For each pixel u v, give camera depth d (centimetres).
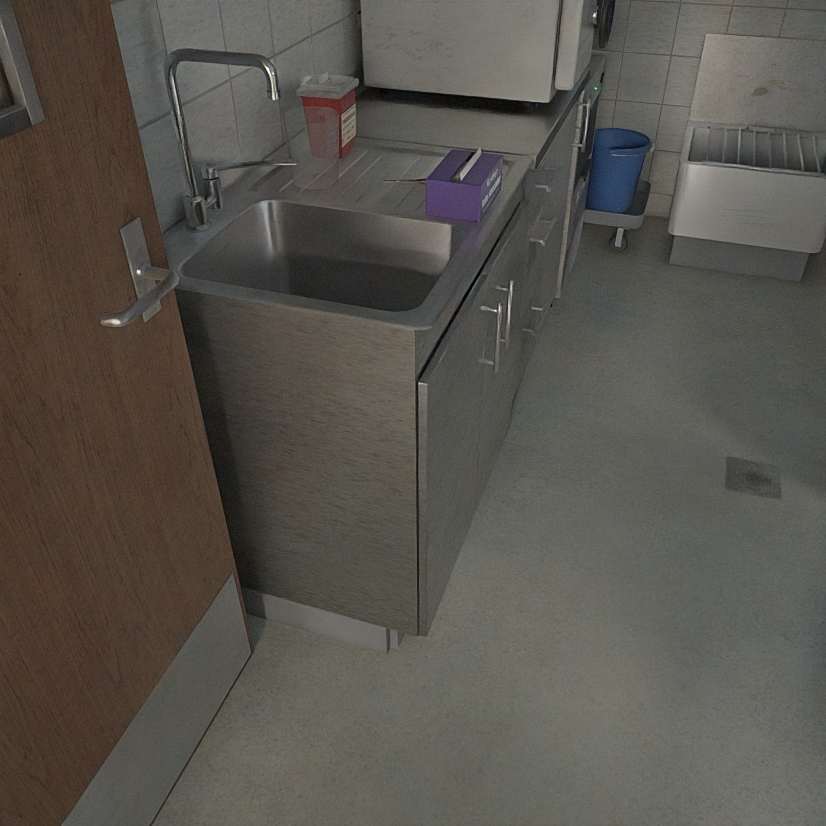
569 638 183.8
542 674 176.3
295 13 182.0
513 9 195.8
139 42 133.7
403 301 167.6
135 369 117.2
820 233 299.6
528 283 223.1
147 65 136.8
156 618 136.9
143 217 112.0
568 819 151.2
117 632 126.3
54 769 117.5
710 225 311.4
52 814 119.2
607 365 272.4
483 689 173.4
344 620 178.2
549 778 157.5
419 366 130.3
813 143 313.6
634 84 340.0
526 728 166.1
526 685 174.1
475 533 210.4
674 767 159.1
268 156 183.4
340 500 153.8
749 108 330.2
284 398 142.1
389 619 172.2
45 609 108.4
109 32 98.5
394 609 169.4
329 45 201.8
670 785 156.2
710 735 164.5
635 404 254.7
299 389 139.5
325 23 197.3
